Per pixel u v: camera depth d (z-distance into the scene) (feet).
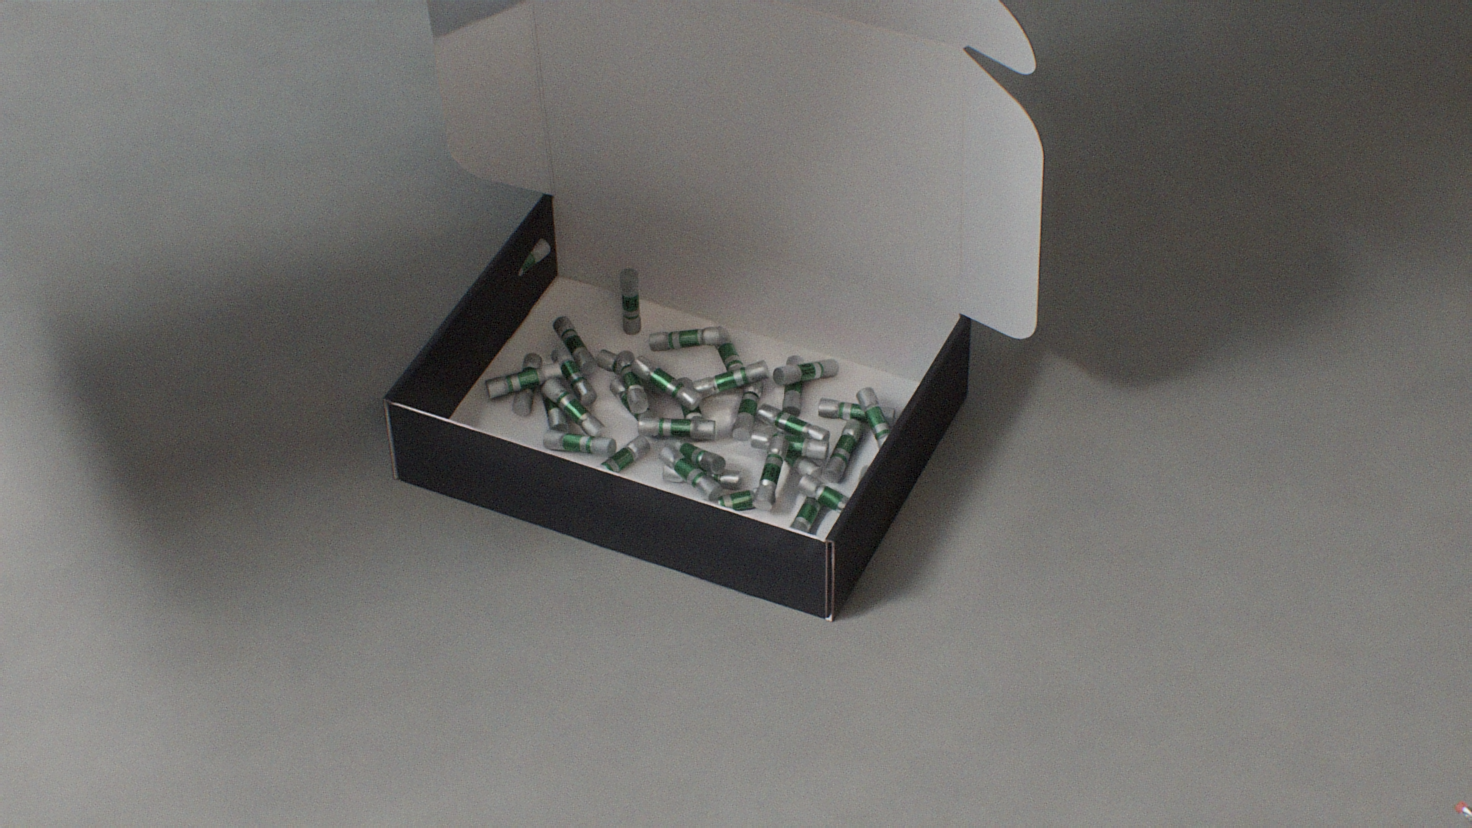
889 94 6.505
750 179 6.878
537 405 7.058
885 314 6.996
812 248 6.951
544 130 7.059
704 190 6.970
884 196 6.731
